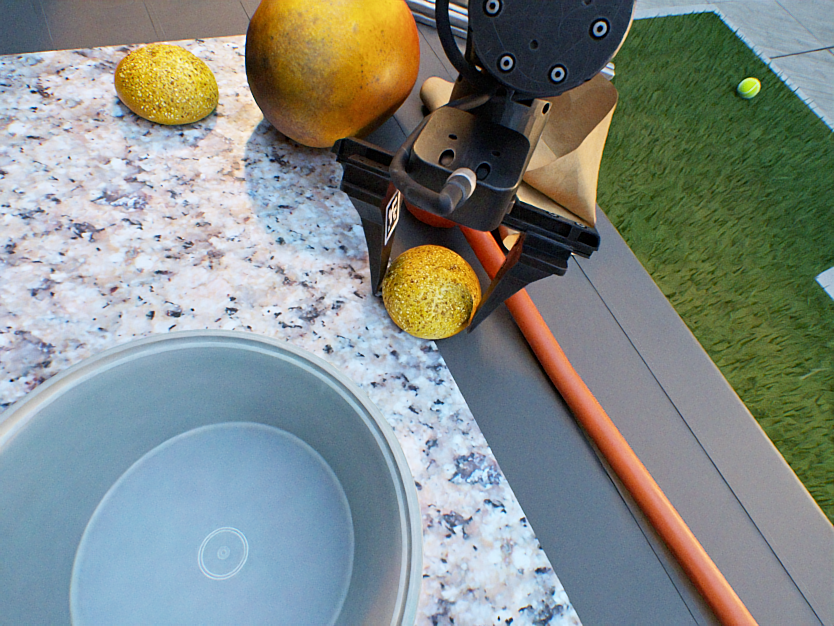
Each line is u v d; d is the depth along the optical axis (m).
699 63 1.797
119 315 0.308
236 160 0.386
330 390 0.209
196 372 0.221
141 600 0.243
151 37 0.428
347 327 0.341
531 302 0.359
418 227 0.399
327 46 0.328
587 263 0.425
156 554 0.254
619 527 0.322
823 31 2.197
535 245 0.294
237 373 0.228
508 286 0.308
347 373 0.326
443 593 0.279
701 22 1.954
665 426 0.367
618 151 1.443
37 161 0.345
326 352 0.329
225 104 0.410
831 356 1.256
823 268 1.414
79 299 0.307
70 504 0.229
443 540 0.292
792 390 1.163
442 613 0.274
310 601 0.260
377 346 0.340
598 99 0.442
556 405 0.353
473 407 0.338
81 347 0.294
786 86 1.846
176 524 0.262
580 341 0.384
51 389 0.177
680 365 0.397
